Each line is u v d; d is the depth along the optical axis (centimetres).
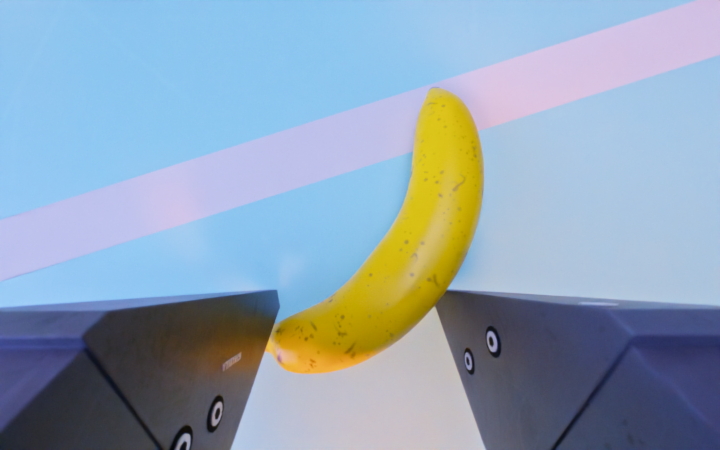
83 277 14.4
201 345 6.7
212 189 14.5
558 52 14.6
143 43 15.0
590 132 14.4
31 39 15.1
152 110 14.8
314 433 13.7
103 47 15.0
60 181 14.7
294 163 14.5
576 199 14.2
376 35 14.8
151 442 5.1
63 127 14.8
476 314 8.8
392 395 13.8
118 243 14.4
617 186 14.2
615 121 14.4
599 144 14.3
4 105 14.9
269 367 13.9
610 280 13.9
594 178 14.2
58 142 14.8
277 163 14.5
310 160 14.5
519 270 14.0
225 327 7.9
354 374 13.9
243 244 14.3
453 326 10.9
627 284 13.9
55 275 14.4
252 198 14.4
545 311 5.6
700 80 14.4
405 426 13.7
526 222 14.1
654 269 13.9
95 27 15.1
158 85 14.9
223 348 7.8
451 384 13.8
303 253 14.2
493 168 14.3
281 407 13.8
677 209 14.1
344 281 14.1
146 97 14.8
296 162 14.5
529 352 6.1
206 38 15.0
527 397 6.2
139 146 14.7
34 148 14.8
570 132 14.4
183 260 14.3
